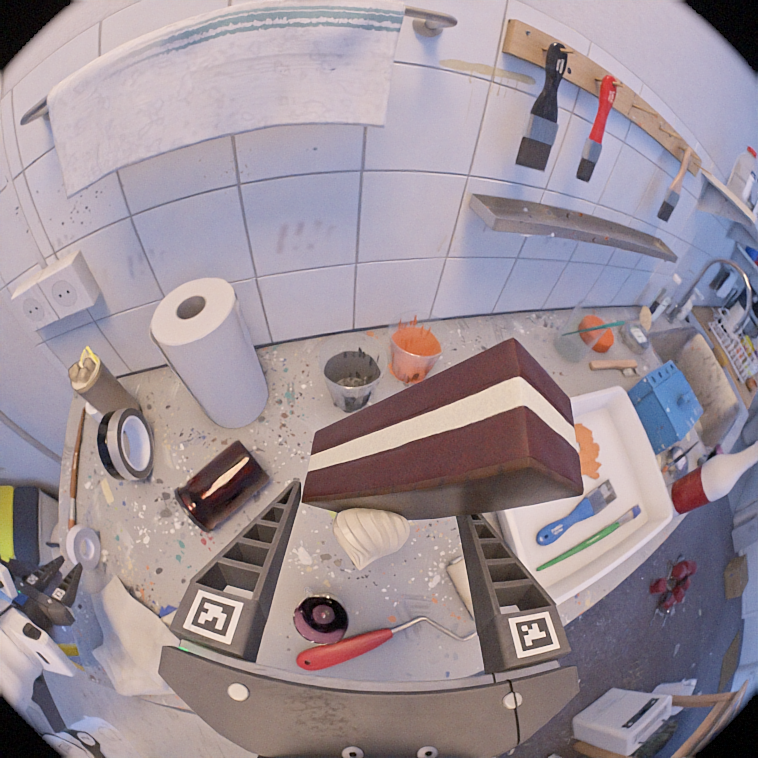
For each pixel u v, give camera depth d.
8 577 0.086
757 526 0.809
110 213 0.249
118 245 0.291
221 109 0.165
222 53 0.117
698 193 0.379
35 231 0.189
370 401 0.510
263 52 0.133
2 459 0.512
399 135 0.299
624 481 0.455
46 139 0.104
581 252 0.540
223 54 0.119
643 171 0.352
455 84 0.242
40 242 0.207
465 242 0.472
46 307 0.263
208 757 0.154
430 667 0.293
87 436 0.407
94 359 0.324
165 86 0.122
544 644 0.067
